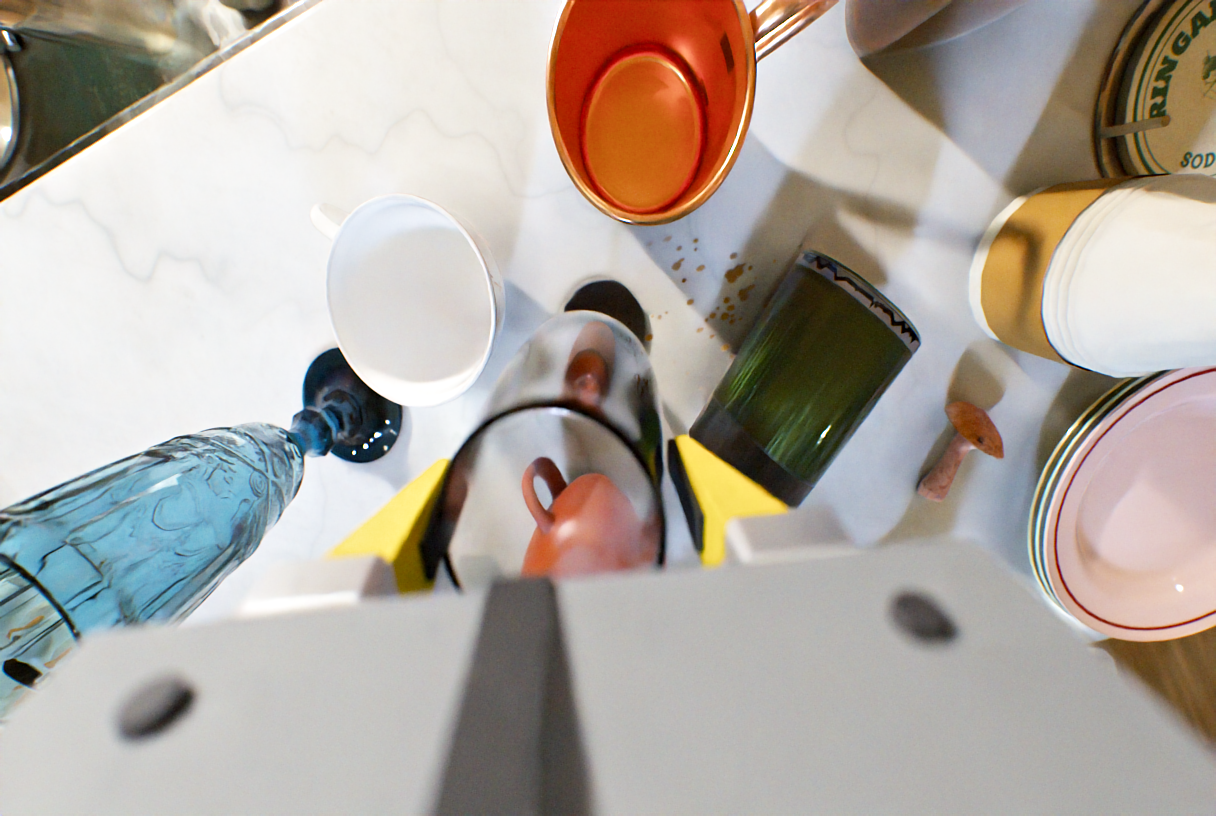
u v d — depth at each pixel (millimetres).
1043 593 347
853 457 324
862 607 58
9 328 324
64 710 52
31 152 405
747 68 176
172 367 327
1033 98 260
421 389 264
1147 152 257
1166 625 314
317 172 287
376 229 250
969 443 296
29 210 301
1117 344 213
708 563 101
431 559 100
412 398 254
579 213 287
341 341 244
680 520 343
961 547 66
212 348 322
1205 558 311
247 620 61
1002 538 336
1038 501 305
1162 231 195
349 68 271
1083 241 218
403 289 289
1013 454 318
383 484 346
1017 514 330
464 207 289
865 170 274
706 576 64
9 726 51
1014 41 253
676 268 293
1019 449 317
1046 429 312
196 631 60
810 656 53
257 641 58
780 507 92
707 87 244
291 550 365
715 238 288
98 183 295
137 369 329
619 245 291
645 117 270
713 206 283
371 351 262
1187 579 313
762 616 58
